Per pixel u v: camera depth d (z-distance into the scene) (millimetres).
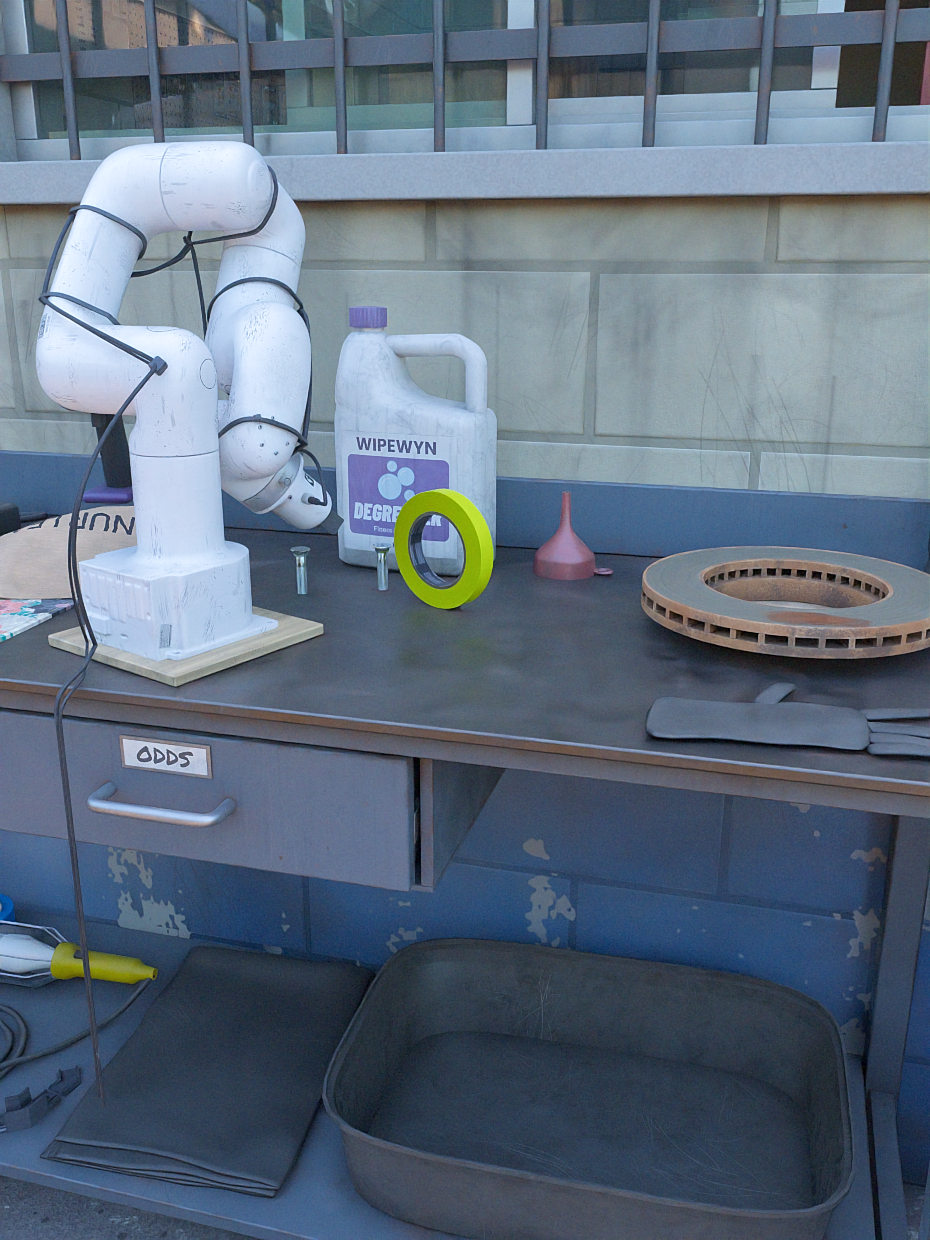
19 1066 1497
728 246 1304
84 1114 1389
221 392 1527
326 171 1372
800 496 1343
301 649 1079
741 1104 1426
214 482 1045
